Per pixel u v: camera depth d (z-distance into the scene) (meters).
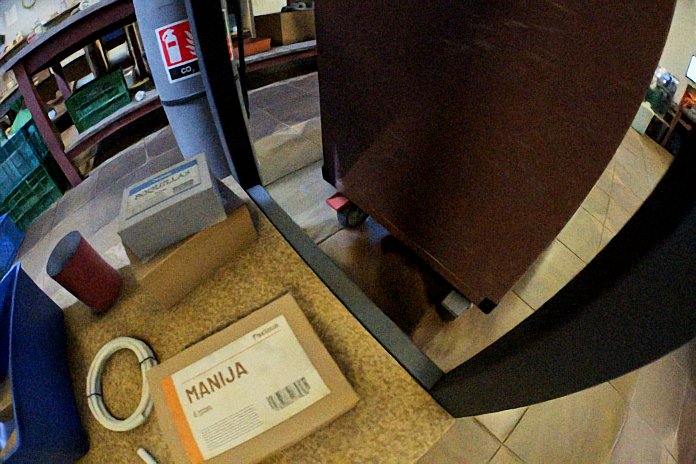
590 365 0.075
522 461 0.333
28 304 0.171
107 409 0.193
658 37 0.058
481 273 0.343
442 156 0.293
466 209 0.308
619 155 1.131
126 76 1.664
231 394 0.172
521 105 0.186
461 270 0.374
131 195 0.239
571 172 0.181
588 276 0.083
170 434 0.146
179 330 0.269
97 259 0.256
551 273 0.585
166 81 0.397
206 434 0.151
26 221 0.694
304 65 1.626
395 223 0.446
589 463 0.294
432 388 0.260
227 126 0.347
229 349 0.194
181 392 0.168
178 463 0.133
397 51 0.249
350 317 0.290
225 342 0.199
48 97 1.292
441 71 0.227
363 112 0.353
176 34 0.327
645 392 0.354
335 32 0.293
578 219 0.717
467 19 0.170
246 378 0.181
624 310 0.056
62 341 0.220
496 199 0.265
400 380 0.248
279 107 1.124
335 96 0.378
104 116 0.846
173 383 0.171
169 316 0.279
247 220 0.321
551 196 0.209
